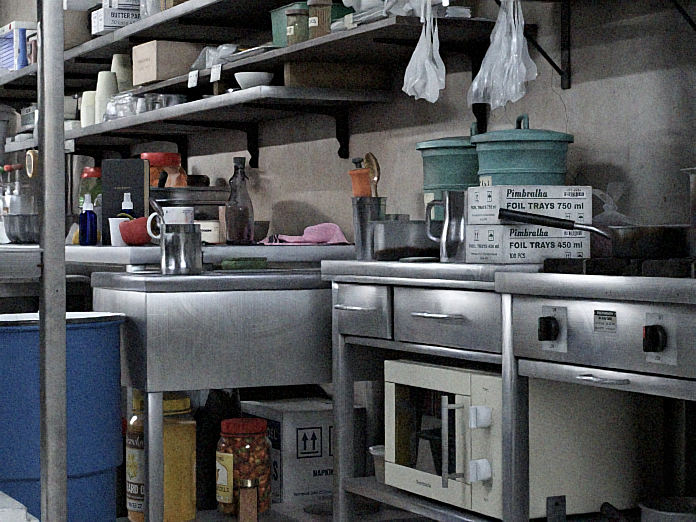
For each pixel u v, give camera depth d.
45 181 1.631
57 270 1.638
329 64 3.930
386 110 4.019
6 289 5.369
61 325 1.640
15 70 6.150
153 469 3.268
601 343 2.455
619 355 2.412
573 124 3.251
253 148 4.806
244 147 4.902
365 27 3.343
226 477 3.588
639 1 3.041
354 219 3.315
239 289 3.342
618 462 2.857
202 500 3.843
